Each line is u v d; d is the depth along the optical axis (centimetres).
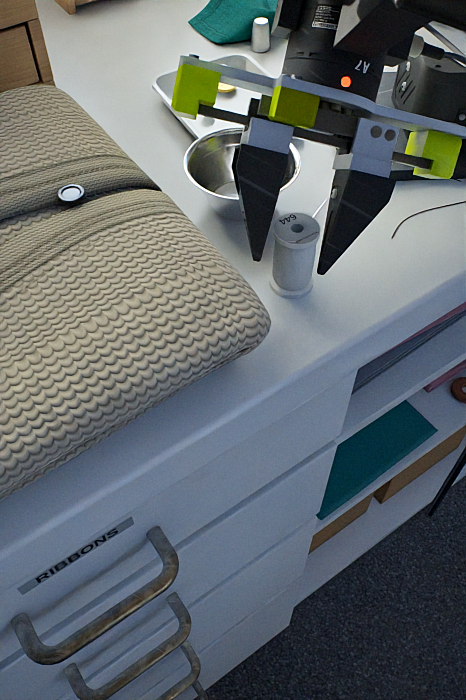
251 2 55.9
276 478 51.7
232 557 57.4
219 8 57.4
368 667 107.6
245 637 86.7
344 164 35.1
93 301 31.3
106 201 36.3
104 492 30.6
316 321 36.9
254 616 80.8
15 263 33.3
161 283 31.6
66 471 31.1
